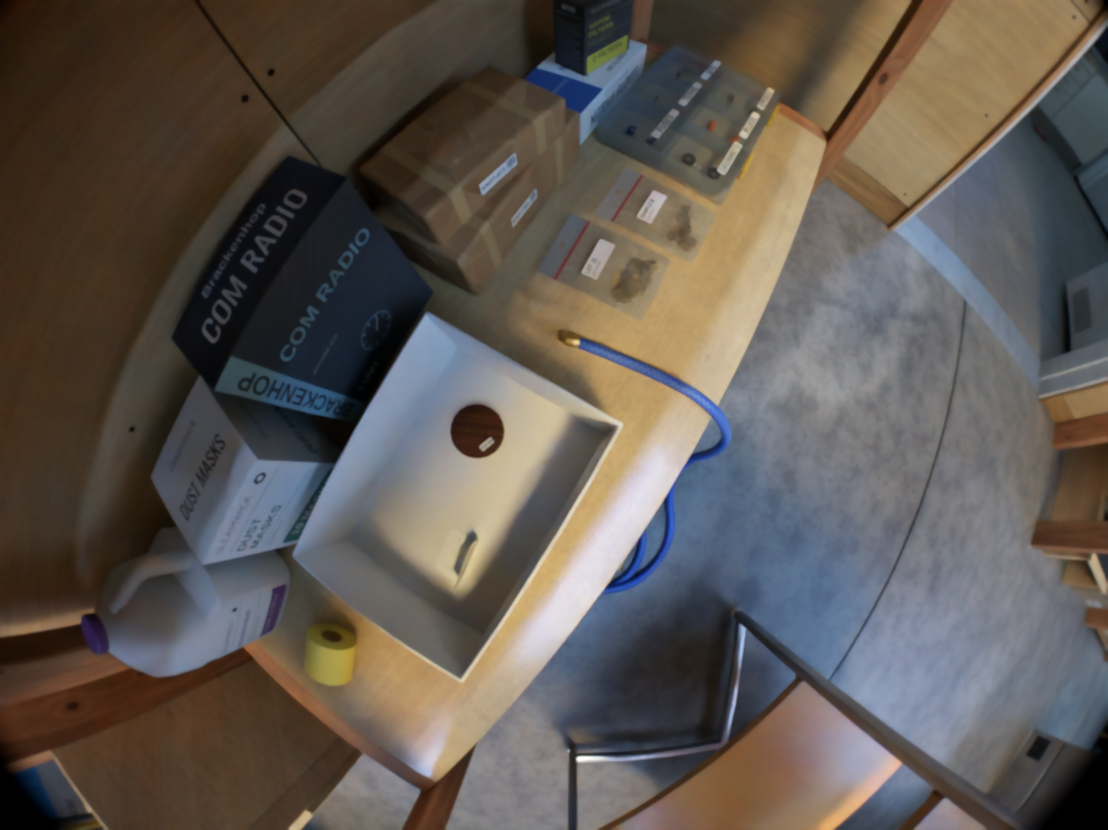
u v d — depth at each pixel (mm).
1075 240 758
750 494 682
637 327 500
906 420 685
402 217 430
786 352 734
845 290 755
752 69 687
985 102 326
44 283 140
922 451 666
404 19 329
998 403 665
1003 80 256
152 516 350
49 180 109
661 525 682
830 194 810
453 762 385
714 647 622
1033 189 822
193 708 344
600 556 445
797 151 553
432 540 454
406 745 392
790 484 680
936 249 763
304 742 458
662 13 677
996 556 574
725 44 667
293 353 327
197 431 304
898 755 155
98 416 238
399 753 388
